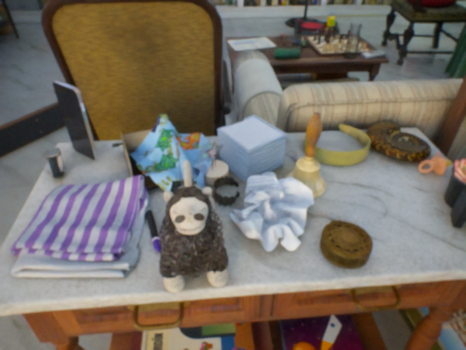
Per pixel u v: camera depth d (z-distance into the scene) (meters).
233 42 2.426
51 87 2.828
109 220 0.599
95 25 0.896
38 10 4.273
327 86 0.869
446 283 0.634
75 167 0.740
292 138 0.834
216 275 0.502
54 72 3.073
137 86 1.068
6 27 3.882
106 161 0.758
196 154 0.773
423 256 0.559
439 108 0.865
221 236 0.481
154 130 0.764
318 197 0.668
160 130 0.756
